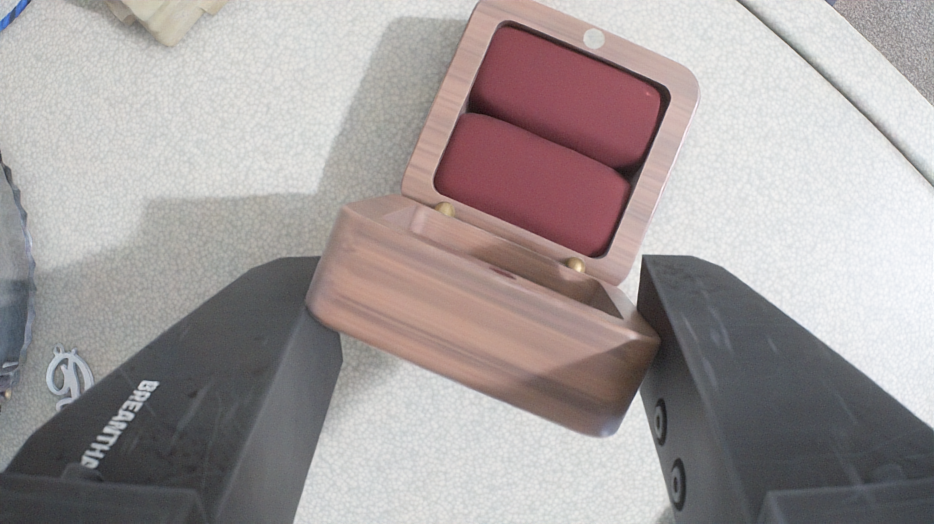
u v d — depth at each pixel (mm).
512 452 201
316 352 125
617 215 167
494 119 170
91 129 202
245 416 92
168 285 204
